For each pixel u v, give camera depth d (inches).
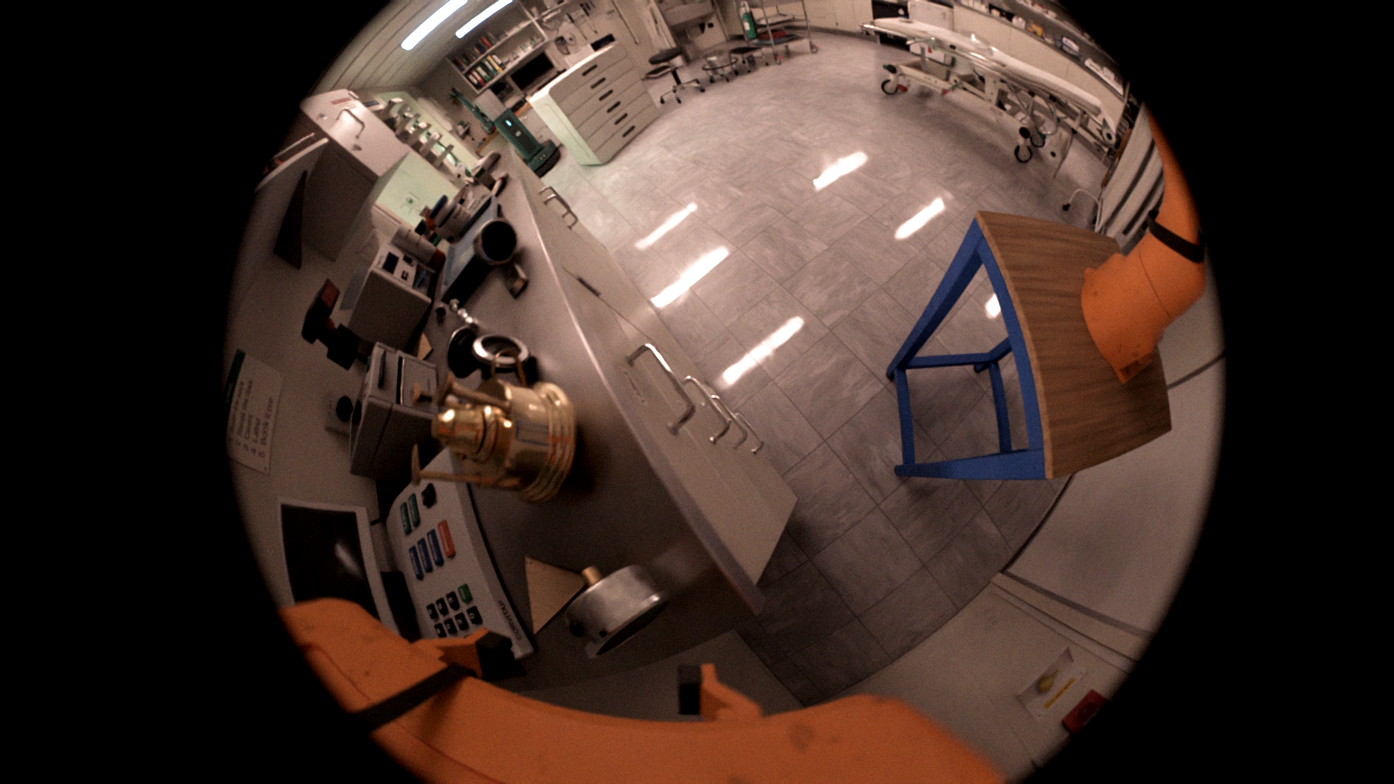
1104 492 15.82
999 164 42.75
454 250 17.38
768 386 45.16
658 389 16.16
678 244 59.03
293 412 5.32
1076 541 16.18
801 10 81.27
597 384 9.32
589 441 8.80
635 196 69.59
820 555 36.05
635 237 63.86
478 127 84.04
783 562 37.15
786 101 68.10
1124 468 13.71
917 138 51.19
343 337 9.65
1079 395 7.98
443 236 20.20
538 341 10.89
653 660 6.24
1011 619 17.16
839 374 42.56
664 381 18.88
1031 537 25.78
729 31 104.28
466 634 6.48
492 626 6.79
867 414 39.79
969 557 29.07
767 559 10.87
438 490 9.27
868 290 44.75
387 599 5.63
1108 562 8.78
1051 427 8.36
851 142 55.70
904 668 24.31
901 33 34.86
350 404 10.57
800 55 81.09
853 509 36.69
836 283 46.68
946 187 45.49
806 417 42.24
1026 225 10.81
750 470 22.25
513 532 8.77
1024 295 10.20
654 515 7.56
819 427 41.31
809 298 47.30
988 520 29.69
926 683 18.71
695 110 79.24
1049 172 37.22
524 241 14.09
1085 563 12.33
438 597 7.10
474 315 13.70
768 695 26.74
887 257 45.31
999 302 12.16
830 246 48.97
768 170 59.08
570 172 89.52
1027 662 9.70
